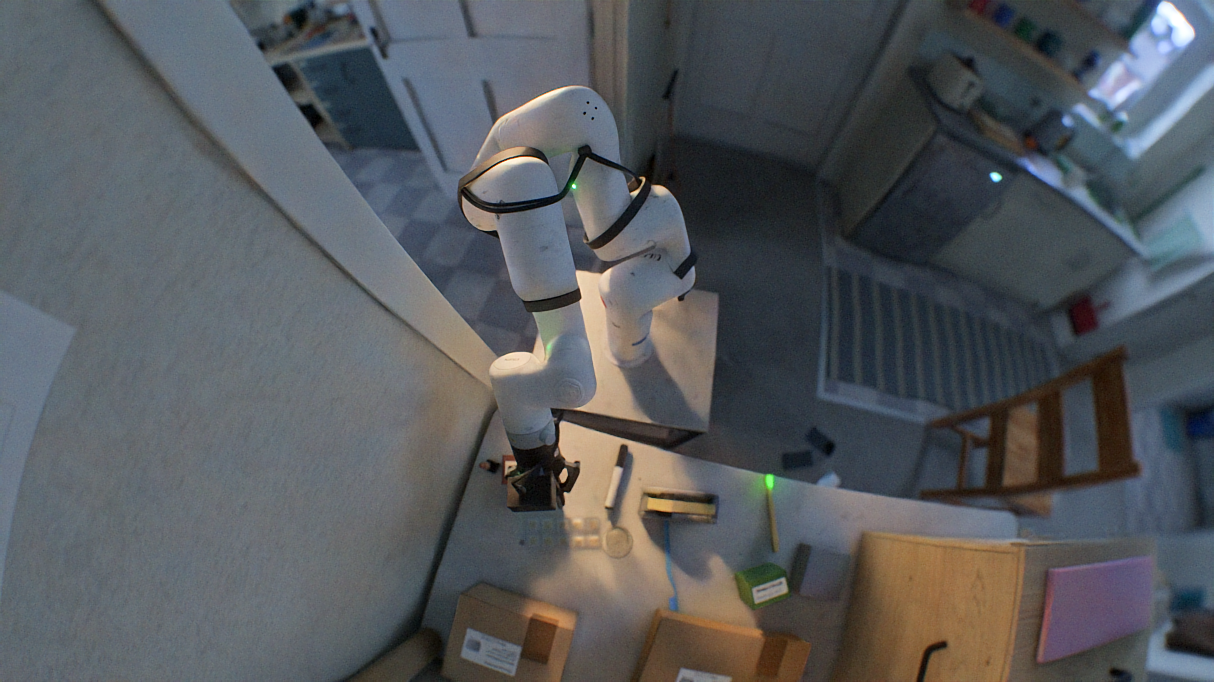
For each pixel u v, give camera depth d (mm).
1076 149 999
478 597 501
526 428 487
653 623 534
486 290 1701
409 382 446
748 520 628
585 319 885
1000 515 569
